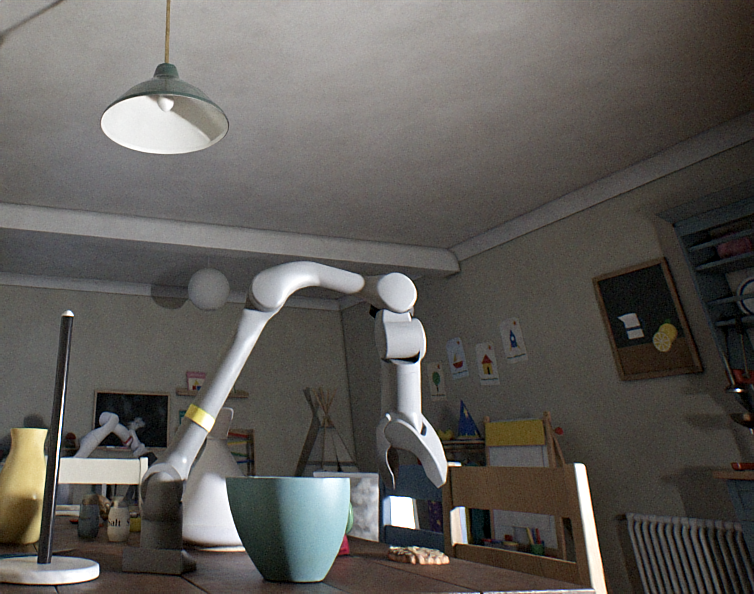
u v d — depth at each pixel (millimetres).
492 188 4172
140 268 6072
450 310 5335
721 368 3269
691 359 3405
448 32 2685
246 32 2712
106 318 6416
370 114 3324
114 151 3781
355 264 5154
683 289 3507
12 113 3388
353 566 1012
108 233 4667
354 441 6478
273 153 3764
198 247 4826
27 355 6077
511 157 3751
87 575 838
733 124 3309
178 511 952
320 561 858
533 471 1206
